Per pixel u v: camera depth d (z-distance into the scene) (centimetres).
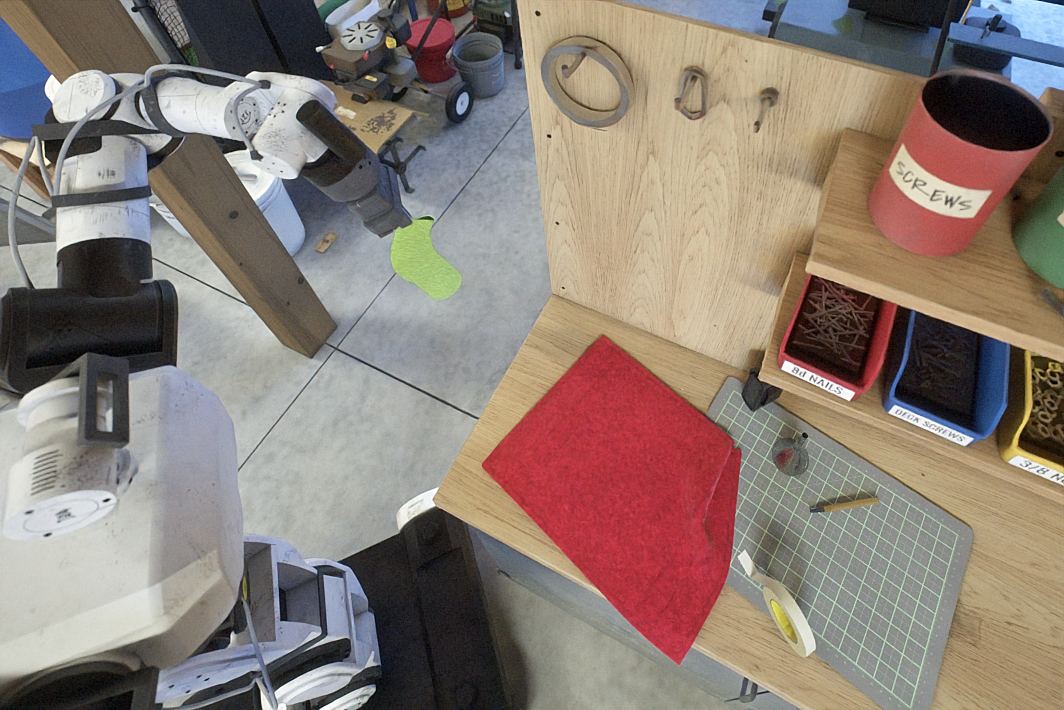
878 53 248.6
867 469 104.5
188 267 240.0
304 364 213.1
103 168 76.4
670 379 115.9
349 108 249.5
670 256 101.0
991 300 54.0
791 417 110.5
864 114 66.9
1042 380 71.7
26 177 248.2
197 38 218.1
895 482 103.1
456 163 277.4
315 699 128.6
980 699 85.3
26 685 50.2
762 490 102.3
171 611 54.9
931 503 101.0
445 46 301.6
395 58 249.4
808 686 85.9
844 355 74.3
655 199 92.4
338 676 109.3
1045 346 51.6
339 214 257.7
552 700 153.6
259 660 85.0
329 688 110.5
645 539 97.4
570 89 83.9
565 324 123.6
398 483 187.3
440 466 190.6
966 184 49.9
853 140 67.5
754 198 83.2
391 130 241.1
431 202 262.1
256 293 183.0
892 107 64.8
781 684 86.1
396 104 256.4
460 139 287.7
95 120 75.8
